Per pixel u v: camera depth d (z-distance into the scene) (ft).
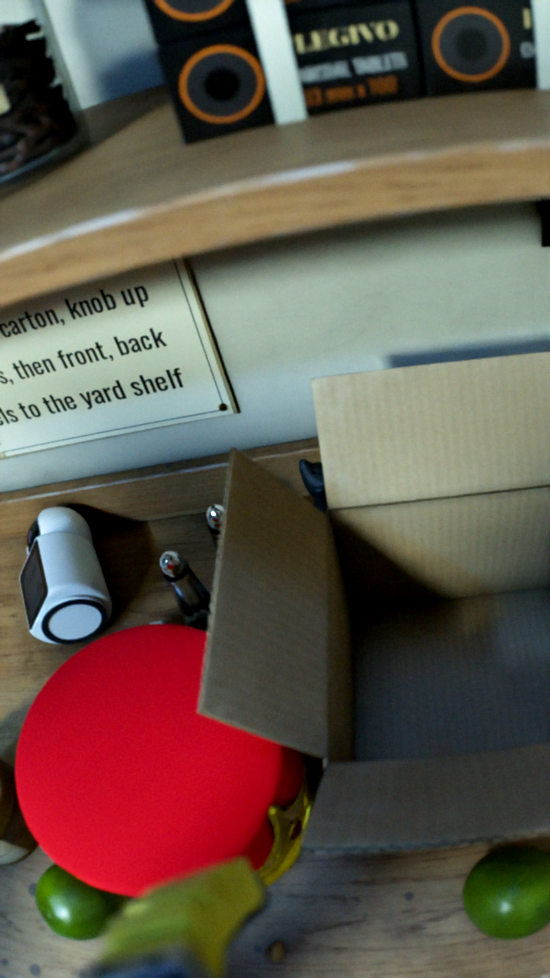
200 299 1.704
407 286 1.693
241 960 1.209
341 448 1.479
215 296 1.700
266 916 1.286
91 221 0.632
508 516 1.516
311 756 1.579
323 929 1.240
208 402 1.958
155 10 0.620
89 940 1.199
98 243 0.645
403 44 0.677
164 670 1.334
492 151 0.578
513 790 0.853
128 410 1.967
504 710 1.535
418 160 0.589
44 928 1.309
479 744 1.488
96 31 1.138
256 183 0.607
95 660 1.385
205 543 2.171
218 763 1.161
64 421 1.988
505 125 0.615
